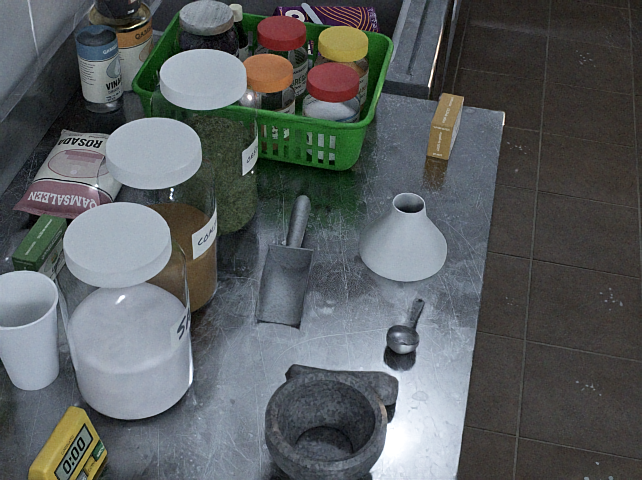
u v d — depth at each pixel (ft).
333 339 3.986
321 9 6.318
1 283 3.609
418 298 4.163
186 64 4.070
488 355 7.851
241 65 4.079
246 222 4.430
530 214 9.151
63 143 4.639
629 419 7.432
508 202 9.264
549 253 8.766
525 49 11.308
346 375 3.508
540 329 8.083
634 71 11.072
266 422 3.350
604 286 8.488
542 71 10.977
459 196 4.688
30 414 3.643
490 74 10.884
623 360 7.868
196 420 3.659
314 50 5.208
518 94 10.615
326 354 3.925
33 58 4.929
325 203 4.607
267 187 4.674
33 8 4.824
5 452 3.514
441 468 3.549
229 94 3.950
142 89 4.755
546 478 7.013
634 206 9.308
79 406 3.681
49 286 3.606
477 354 7.853
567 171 9.657
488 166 4.869
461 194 4.700
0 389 3.722
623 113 10.443
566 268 8.635
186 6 4.825
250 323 4.030
